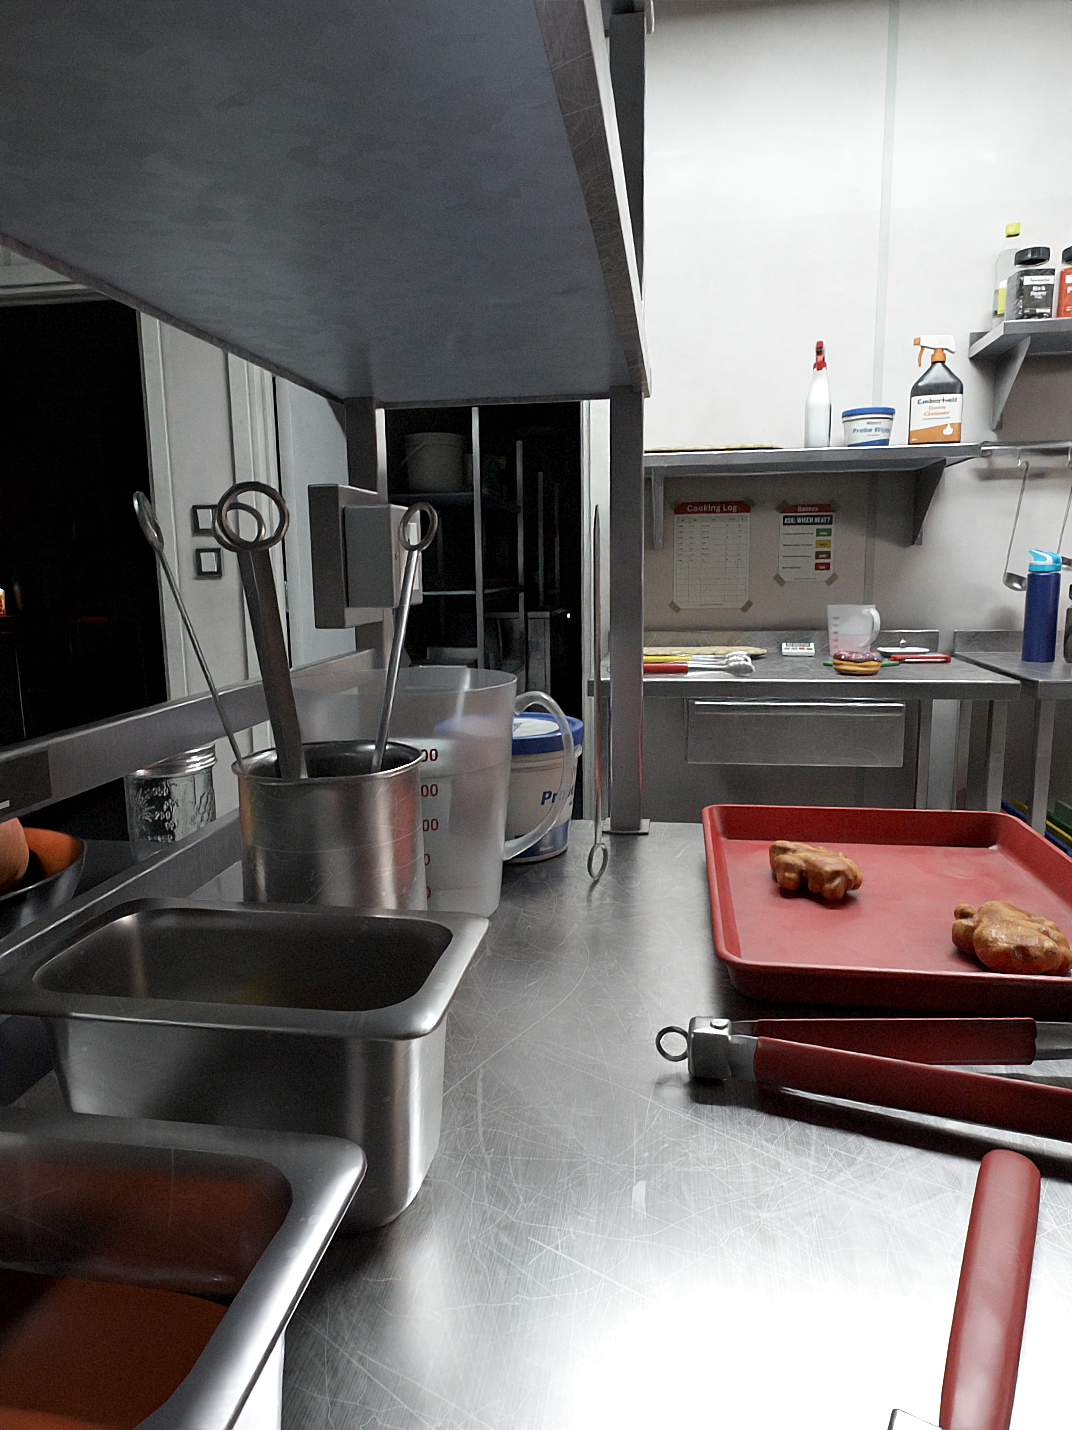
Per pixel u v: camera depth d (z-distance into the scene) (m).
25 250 0.427
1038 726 1.894
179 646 2.807
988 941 0.536
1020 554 2.406
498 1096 0.429
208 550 2.747
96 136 0.322
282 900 0.450
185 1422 0.161
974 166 2.277
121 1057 0.328
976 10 2.223
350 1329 0.299
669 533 2.537
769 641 2.498
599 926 0.628
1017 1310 0.291
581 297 0.525
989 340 2.190
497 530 6.546
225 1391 0.167
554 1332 0.297
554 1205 0.355
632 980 0.546
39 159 0.339
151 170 0.350
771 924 0.622
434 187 0.369
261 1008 0.312
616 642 0.820
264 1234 0.233
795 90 2.312
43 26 0.256
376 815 0.453
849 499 2.450
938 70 2.256
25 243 0.426
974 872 0.719
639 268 0.767
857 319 2.375
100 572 8.013
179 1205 0.238
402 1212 0.353
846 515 2.457
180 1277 0.240
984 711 2.484
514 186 0.369
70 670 7.593
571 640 5.797
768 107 2.328
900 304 2.354
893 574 2.463
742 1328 0.297
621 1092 0.431
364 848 0.451
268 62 0.276
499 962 0.573
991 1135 0.395
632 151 0.753
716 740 1.973
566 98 0.288
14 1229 0.247
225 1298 0.238
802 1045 0.421
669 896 0.683
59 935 0.418
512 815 0.747
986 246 2.302
